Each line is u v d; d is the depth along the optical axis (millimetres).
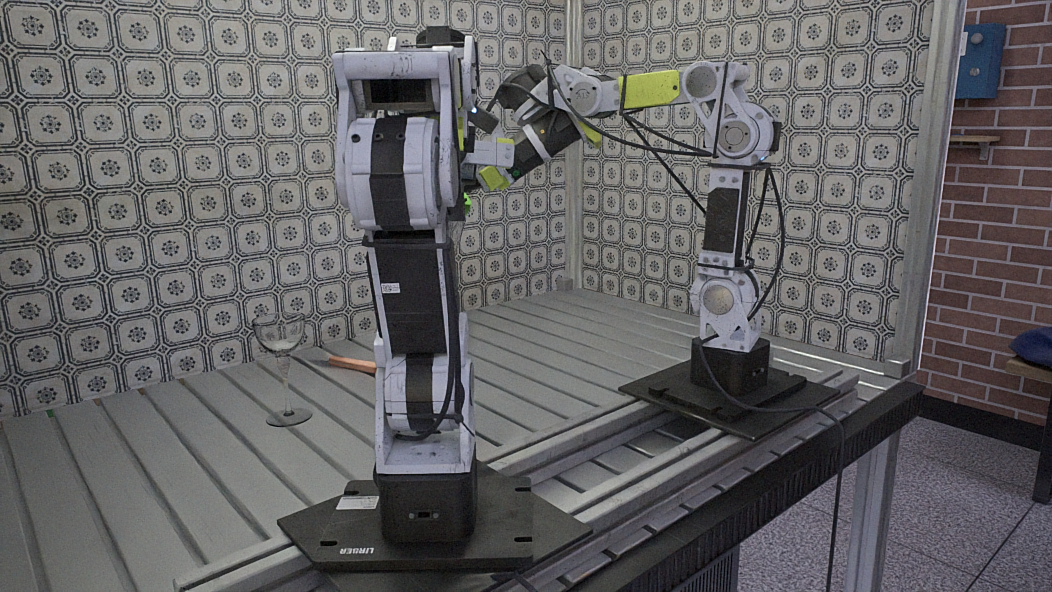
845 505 2179
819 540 2004
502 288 1518
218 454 856
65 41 934
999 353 2539
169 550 667
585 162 1565
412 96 633
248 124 1108
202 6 1035
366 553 567
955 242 2585
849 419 931
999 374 2551
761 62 1203
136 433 917
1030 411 2497
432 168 463
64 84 942
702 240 1360
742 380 860
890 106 1057
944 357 2684
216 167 1088
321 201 1211
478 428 915
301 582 599
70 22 934
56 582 623
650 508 696
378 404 576
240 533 693
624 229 1511
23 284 951
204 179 1080
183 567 641
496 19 1384
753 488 766
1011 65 2362
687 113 1336
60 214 965
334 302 1261
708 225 848
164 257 1062
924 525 2068
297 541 600
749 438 780
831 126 1130
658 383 912
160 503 771
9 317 947
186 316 1098
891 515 2121
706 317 867
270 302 1183
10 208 927
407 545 577
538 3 1446
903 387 1035
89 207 986
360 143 455
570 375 1108
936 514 2123
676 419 933
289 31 1125
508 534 590
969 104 2475
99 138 979
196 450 869
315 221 1210
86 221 987
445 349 565
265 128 1127
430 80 492
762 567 1890
